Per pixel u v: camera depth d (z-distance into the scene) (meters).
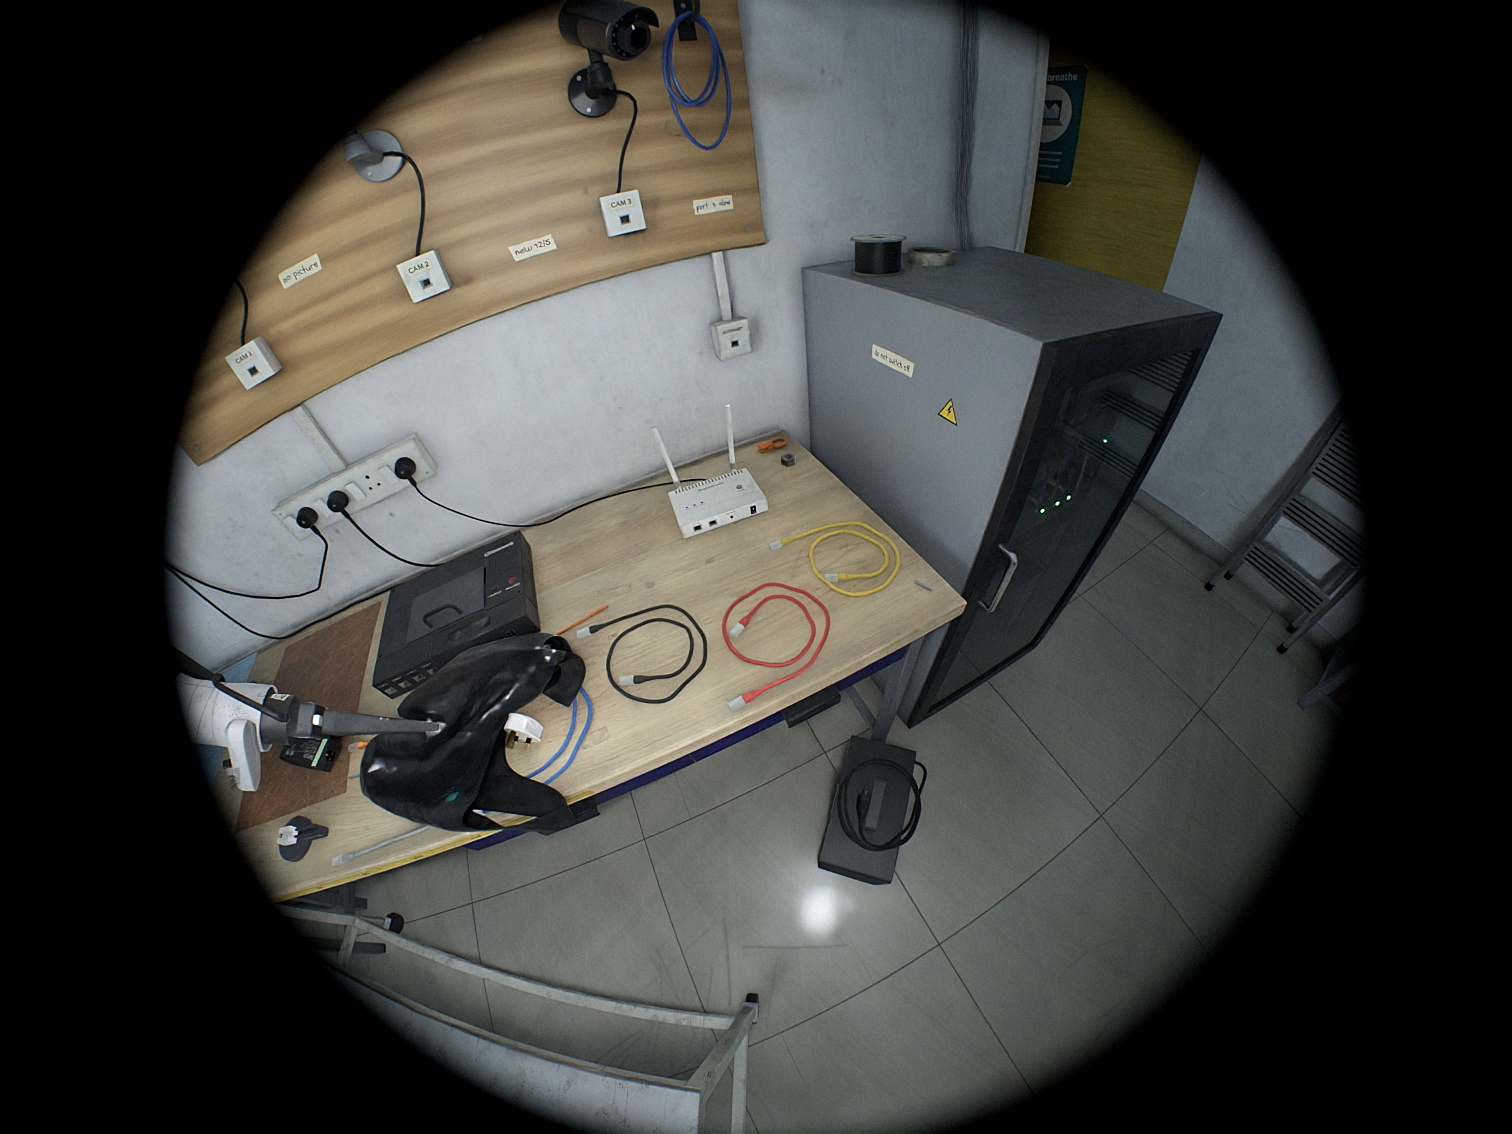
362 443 0.605
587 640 0.635
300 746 0.493
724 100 0.498
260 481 0.535
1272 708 1.022
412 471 0.638
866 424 0.794
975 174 0.738
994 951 0.801
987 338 0.461
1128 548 1.610
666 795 1.184
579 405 0.761
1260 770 0.909
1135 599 1.433
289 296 0.404
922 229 0.793
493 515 0.820
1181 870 0.807
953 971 0.787
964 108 0.613
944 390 0.568
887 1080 0.638
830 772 1.185
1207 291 1.113
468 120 0.386
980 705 1.261
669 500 0.858
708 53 0.440
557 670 0.593
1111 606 1.431
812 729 1.284
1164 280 1.243
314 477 0.589
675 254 0.641
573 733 0.530
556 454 0.803
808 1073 0.669
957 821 1.039
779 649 0.589
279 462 0.539
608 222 0.543
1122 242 1.317
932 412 0.612
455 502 0.762
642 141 0.502
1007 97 0.627
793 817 1.109
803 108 0.555
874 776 0.895
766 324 0.814
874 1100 0.610
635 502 0.868
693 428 0.903
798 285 0.783
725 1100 0.635
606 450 0.847
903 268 0.689
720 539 0.759
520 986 0.692
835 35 0.477
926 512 0.730
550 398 0.727
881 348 0.654
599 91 0.401
